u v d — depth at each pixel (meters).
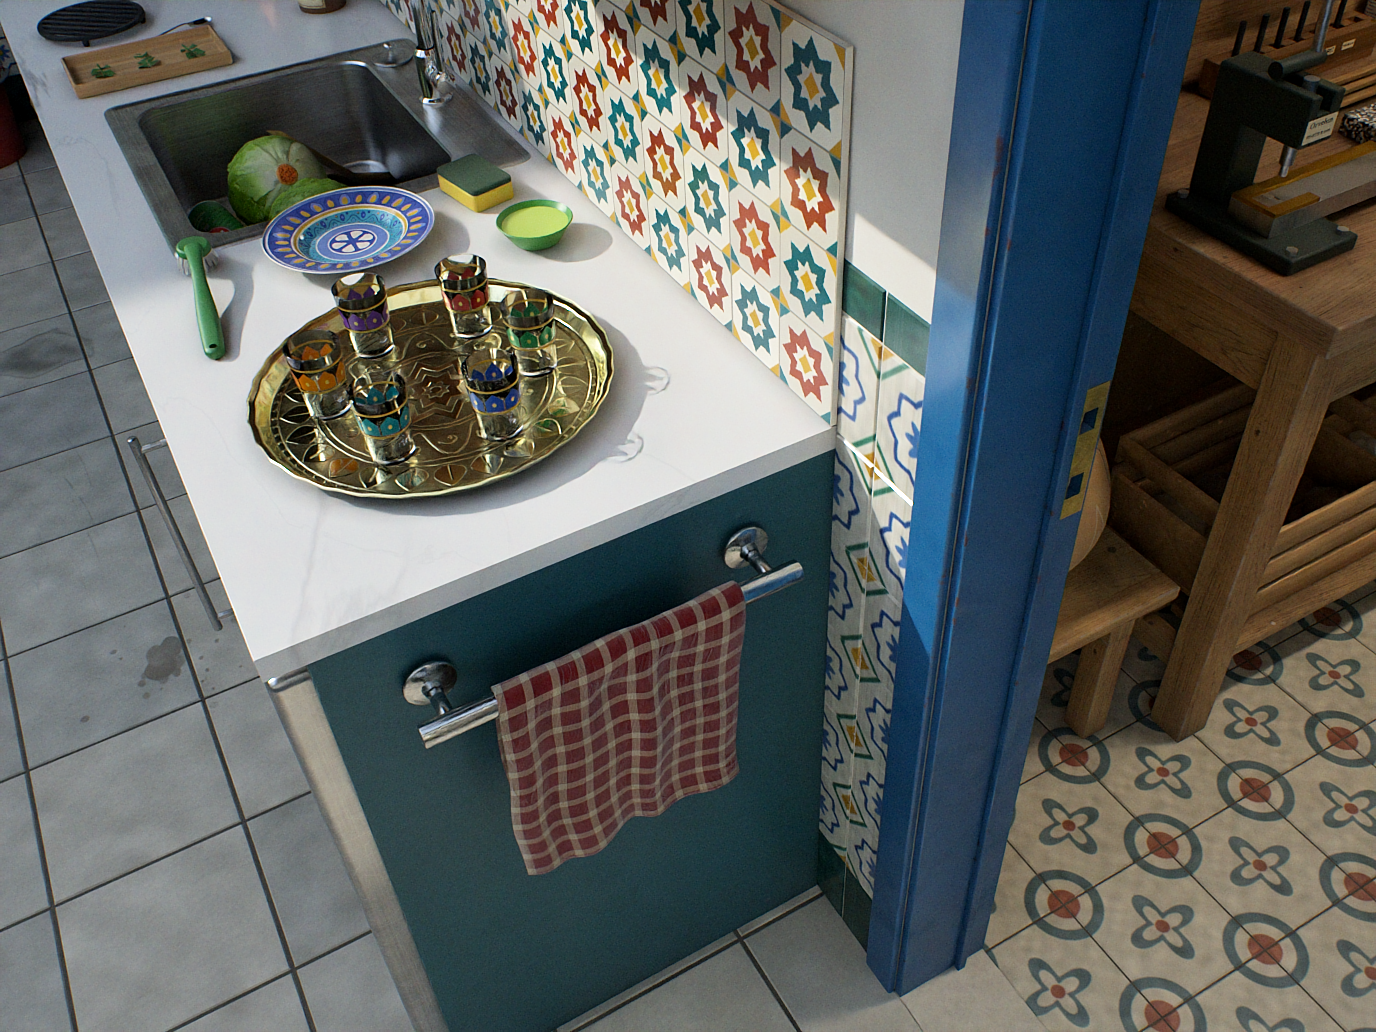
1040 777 2.043
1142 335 2.341
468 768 1.329
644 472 1.258
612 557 1.247
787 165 1.178
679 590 1.330
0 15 2.286
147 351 1.460
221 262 1.603
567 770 1.277
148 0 2.313
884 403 1.196
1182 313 1.734
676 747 1.360
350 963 1.858
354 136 2.135
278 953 1.875
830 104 1.075
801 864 1.849
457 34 1.926
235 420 1.354
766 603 1.422
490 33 1.789
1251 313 1.571
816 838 1.824
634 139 1.473
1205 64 1.909
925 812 1.467
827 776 1.707
